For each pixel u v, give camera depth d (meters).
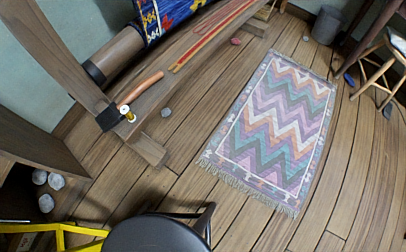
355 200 0.673
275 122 0.851
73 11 0.505
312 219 0.654
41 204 0.511
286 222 0.657
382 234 0.569
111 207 0.676
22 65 0.424
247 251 0.610
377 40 0.921
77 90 0.415
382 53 0.959
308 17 1.221
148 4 0.420
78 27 0.573
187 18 1.207
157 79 0.493
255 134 0.824
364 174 0.728
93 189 0.704
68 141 0.801
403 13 0.397
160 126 0.843
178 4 0.521
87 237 0.605
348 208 0.660
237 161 0.771
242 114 0.868
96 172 0.740
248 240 0.631
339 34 1.144
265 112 0.874
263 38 1.128
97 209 0.667
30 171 0.620
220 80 0.959
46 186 0.598
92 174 0.734
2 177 0.277
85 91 0.444
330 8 1.000
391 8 0.427
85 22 0.588
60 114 0.718
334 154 0.782
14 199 0.430
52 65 0.306
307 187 0.714
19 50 0.383
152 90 0.499
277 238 0.629
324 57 1.080
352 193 0.690
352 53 0.781
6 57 0.344
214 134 0.823
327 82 0.974
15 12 0.161
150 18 0.462
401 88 0.997
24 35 0.205
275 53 1.059
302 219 0.659
